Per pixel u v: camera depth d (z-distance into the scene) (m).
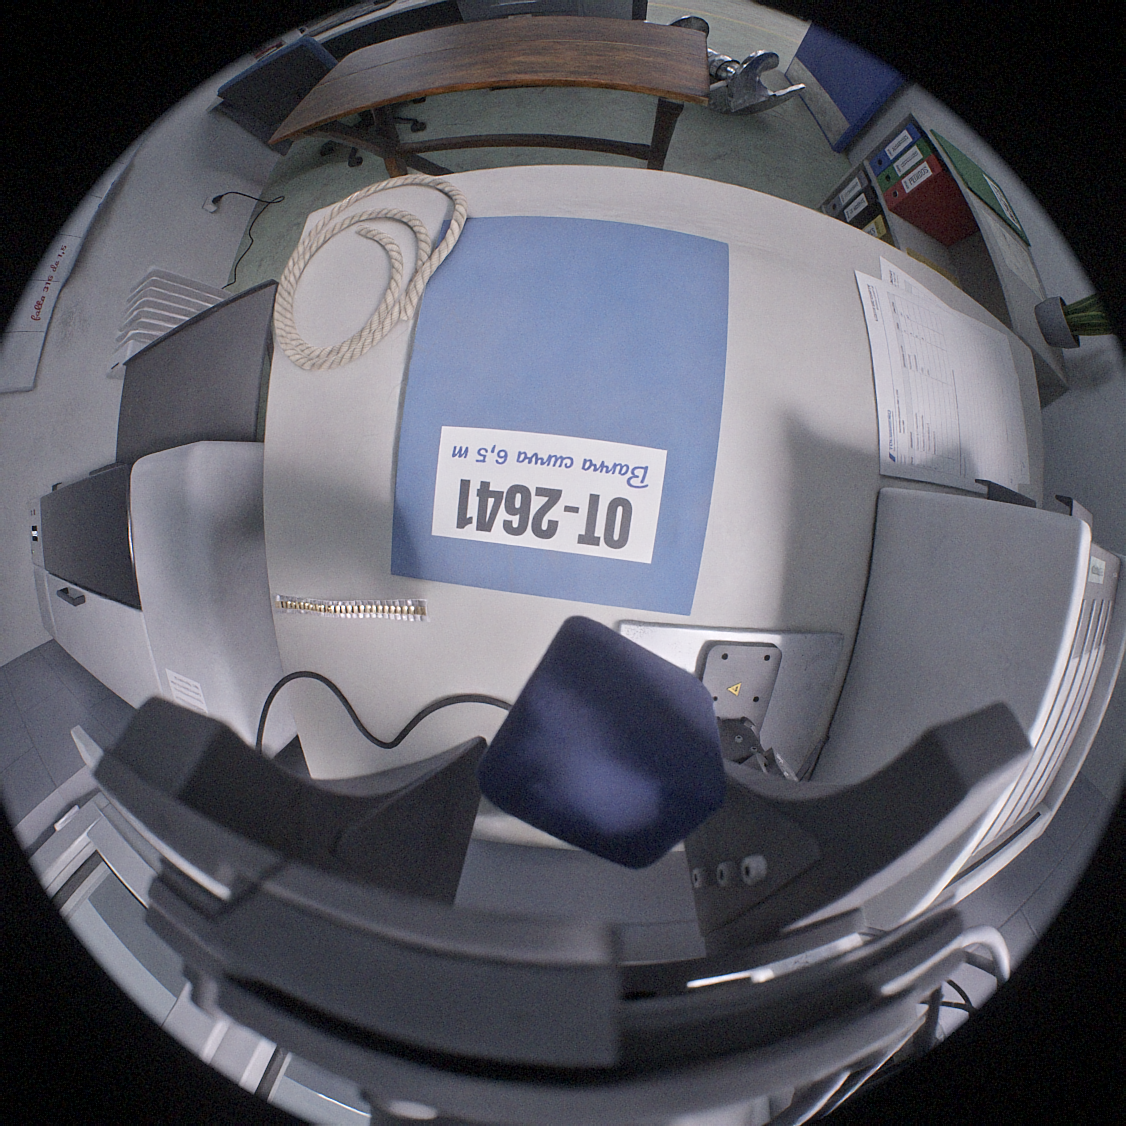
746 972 0.187
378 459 0.321
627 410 0.286
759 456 0.299
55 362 0.320
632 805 0.071
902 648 0.244
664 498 0.298
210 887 0.237
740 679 0.320
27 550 0.373
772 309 0.268
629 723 0.084
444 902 0.083
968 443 0.265
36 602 0.420
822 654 0.321
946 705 0.180
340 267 0.280
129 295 0.551
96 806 0.219
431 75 0.266
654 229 0.248
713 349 0.269
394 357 0.300
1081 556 0.070
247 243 1.017
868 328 0.256
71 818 0.150
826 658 0.321
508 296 0.271
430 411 0.295
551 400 0.288
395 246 0.265
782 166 0.831
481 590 0.339
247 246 1.021
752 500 0.307
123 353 0.562
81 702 0.367
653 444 0.290
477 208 0.263
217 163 0.536
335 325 0.295
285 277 0.273
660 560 0.308
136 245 0.437
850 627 0.323
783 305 0.266
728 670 0.319
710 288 0.257
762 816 0.061
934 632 0.206
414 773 0.083
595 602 0.319
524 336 0.278
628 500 0.300
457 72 0.266
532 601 0.338
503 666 0.353
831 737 0.329
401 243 0.274
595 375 0.282
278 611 0.357
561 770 0.072
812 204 0.870
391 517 0.331
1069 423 0.290
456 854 0.096
